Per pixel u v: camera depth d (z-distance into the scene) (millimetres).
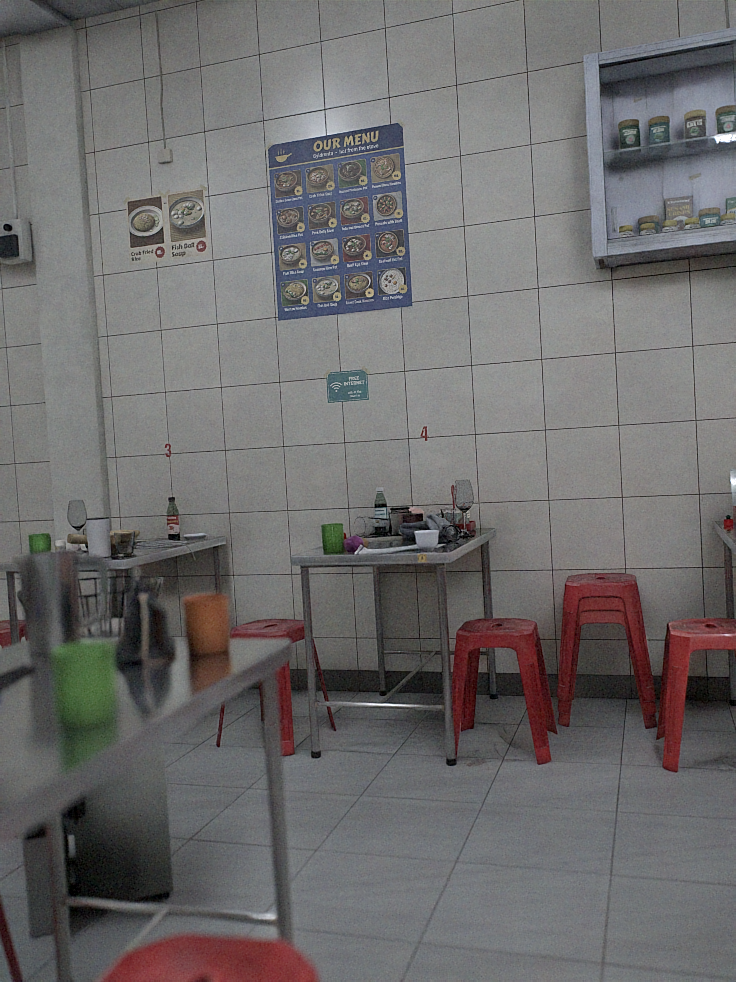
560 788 2833
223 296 4231
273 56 4089
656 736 3274
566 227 3741
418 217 3928
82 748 1115
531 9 3734
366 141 3977
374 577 4022
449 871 2317
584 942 1951
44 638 1708
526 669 3098
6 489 4666
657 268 3642
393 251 3967
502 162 3805
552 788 2837
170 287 4313
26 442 4612
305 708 3912
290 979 1106
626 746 3186
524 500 3858
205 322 4267
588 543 3786
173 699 1324
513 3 3755
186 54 4219
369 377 4036
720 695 3661
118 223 4379
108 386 4447
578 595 3449
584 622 3446
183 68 4228
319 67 4026
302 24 4038
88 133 4402
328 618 4162
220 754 3360
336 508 4122
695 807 2628
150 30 4268
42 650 1710
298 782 3020
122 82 4329
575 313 3749
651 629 3728
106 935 2098
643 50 3378
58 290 4433
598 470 3757
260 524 4240
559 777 2928
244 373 4221
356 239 4017
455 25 3832
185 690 1373
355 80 3979
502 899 2158
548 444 3813
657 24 3590
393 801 2807
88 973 1943
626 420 3711
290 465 4176
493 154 3815
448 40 3845
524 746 3250
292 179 4092
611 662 3785
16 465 4639
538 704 3096
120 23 4314
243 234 4183
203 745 3481
